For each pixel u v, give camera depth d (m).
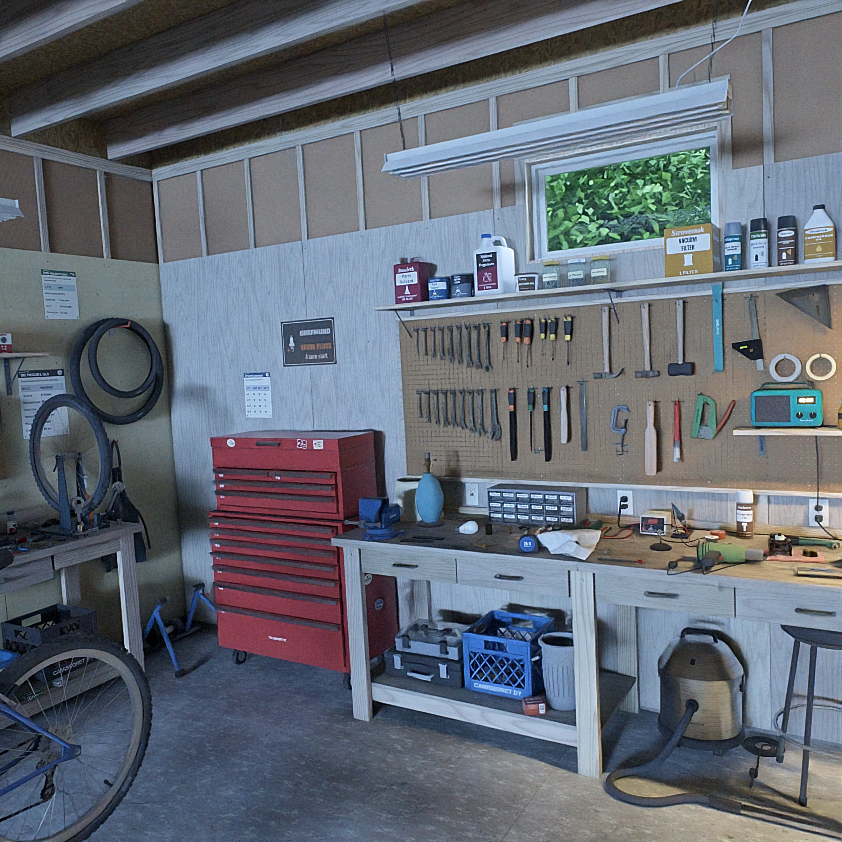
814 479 3.045
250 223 4.488
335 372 4.269
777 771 2.970
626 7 2.952
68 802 3.012
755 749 3.126
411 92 3.913
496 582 3.133
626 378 3.397
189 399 4.902
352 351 4.194
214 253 4.687
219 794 3.013
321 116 4.221
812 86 2.952
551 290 3.315
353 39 3.612
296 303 4.366
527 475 3.694
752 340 3.081
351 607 3.544
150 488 4.863
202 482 4.915
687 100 2.272
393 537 3.444
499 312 3.682
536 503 3.502
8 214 3.061
